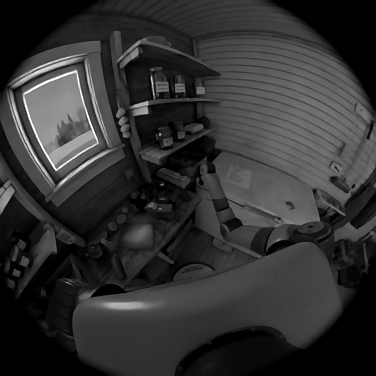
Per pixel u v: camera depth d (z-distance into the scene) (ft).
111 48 0.603
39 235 0.598
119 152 1.934
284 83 1.274
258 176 2.565
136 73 1.341
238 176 2.604
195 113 3.520
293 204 1.758
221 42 1.293
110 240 1.728
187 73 2.082
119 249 1.610
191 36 1.321
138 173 2.636
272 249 0.454
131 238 1.758
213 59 1.872
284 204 1.810
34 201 0.654
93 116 1.345
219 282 0.194
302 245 0.190
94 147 1.639
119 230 1.906
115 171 2.066
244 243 0.896
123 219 2.079
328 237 0.196
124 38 0.619
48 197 0.907
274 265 0.176
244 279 0.175
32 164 0.576
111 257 1.476
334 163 1.216
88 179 1.559
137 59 0.901
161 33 0.915
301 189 2.039
